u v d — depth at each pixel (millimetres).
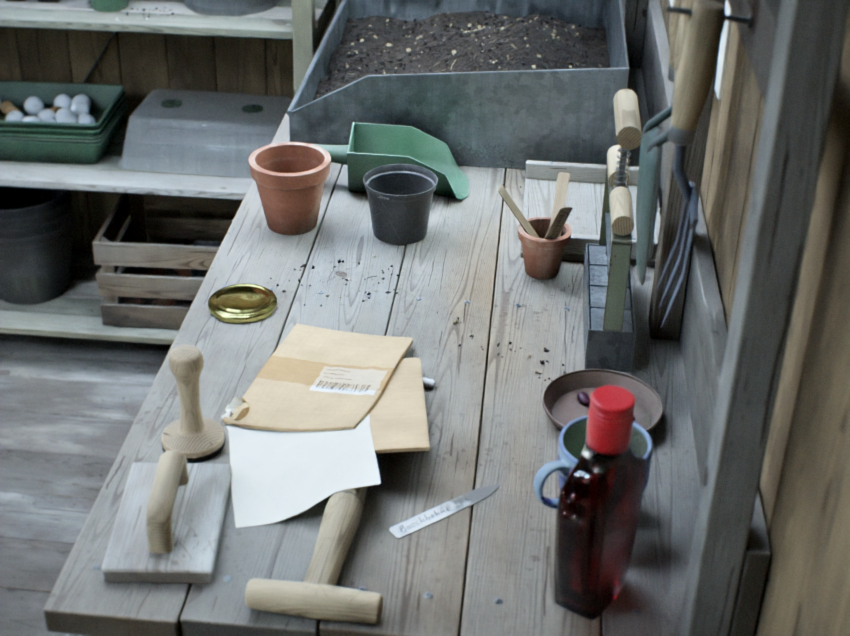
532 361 1497
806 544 920
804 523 930
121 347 3122
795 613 938
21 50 3033
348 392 1411
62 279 3072
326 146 1864
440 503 1273
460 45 2264
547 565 1199
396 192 1779
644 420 1395
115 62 3028
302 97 2026
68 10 2626
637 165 1976
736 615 1062
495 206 1843
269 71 3005
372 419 1354
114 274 2906
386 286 1639
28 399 2926
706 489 1028
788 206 870
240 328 1545
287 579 1175
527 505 1274
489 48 2194
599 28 2449
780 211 872
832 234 905
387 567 1192
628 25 2301
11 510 2592
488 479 1308
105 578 1162
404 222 1713
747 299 910
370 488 1291
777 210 872
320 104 1928
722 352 1280
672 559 1210
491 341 1533
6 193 3096
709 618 1066
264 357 1492
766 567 1033
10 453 2753
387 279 1655
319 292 1621
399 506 1268
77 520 2571
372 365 1455
